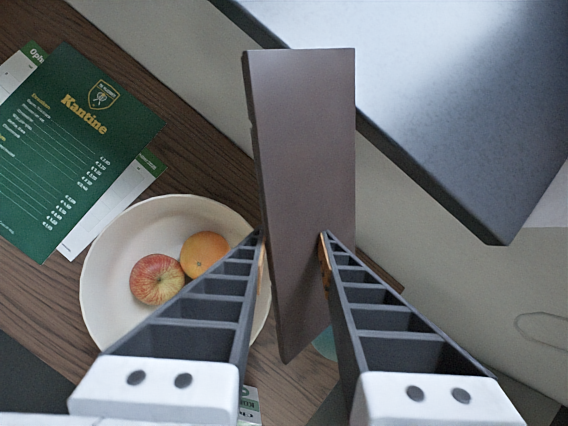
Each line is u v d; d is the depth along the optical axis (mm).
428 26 194
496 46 200
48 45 507
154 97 527
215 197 533
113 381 72
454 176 191
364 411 74
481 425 70
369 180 299
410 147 188
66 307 490
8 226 481
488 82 198
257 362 529
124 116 515
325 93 149
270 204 140
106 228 412
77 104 506
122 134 513
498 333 425
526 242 210
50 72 502
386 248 453
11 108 491
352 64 159
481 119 196
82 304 402
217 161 537
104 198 505
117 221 419
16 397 1171
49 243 489
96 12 451
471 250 275
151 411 69
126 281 477
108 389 70
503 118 198
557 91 206
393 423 70
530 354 406
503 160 197
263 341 532
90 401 68
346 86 159
